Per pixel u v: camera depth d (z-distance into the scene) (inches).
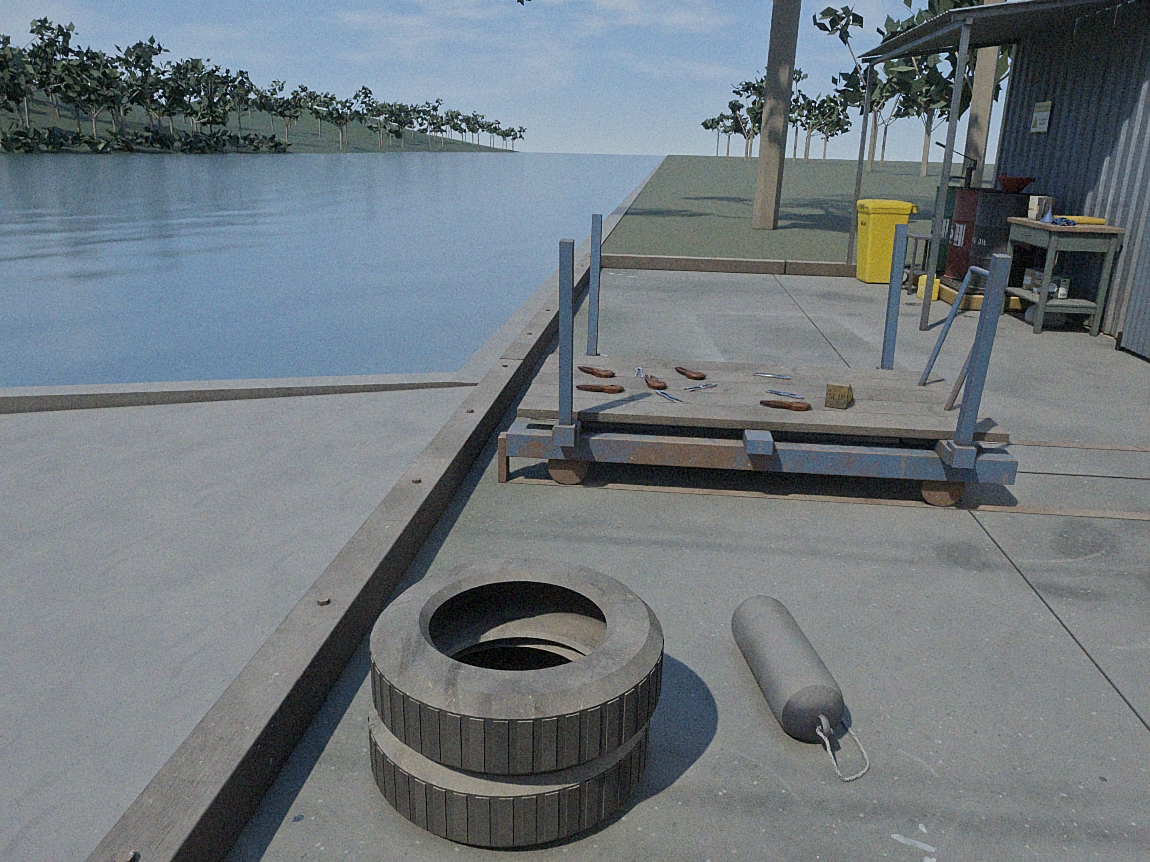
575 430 132.67
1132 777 77.26
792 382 157.31
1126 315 266.34
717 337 258.31
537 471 147.54
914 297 342.24
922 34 303.29
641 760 72.70
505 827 65.60
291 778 74.75
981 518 132.70
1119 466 157.00
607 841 68.82
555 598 84.92
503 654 88.15
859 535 125.72
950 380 215.14
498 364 193.92
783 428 134.33
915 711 85.95
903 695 88.48
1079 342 264.85
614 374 159.75
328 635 85.68
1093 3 245.09
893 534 126.32
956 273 344.20
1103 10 288.35
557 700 62.70
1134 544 124.87
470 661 87.30
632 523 127.89
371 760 73.10
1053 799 74.40
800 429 134.11
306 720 80.66
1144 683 91.38
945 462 129.08
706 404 142.51
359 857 66.62
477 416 156.13
